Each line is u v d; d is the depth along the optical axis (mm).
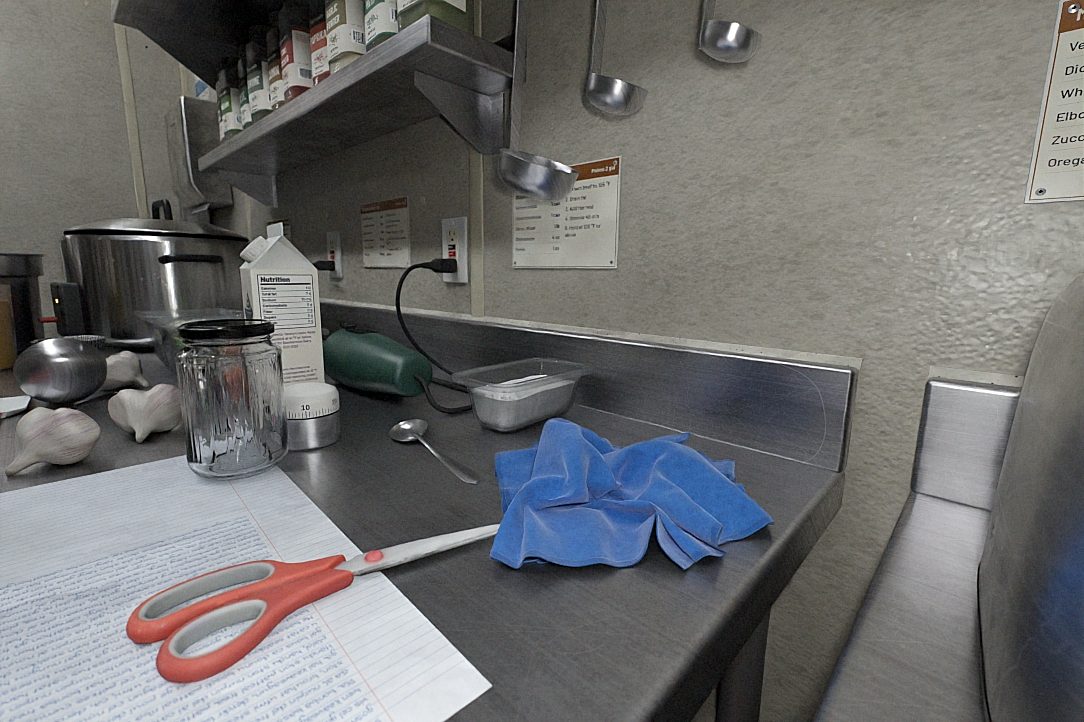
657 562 311
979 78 376
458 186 836
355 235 1118
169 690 212
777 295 497
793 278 485
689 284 562
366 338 705
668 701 219
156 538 331
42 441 432
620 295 631
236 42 1313
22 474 432
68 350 631
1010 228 374
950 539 341
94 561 304
